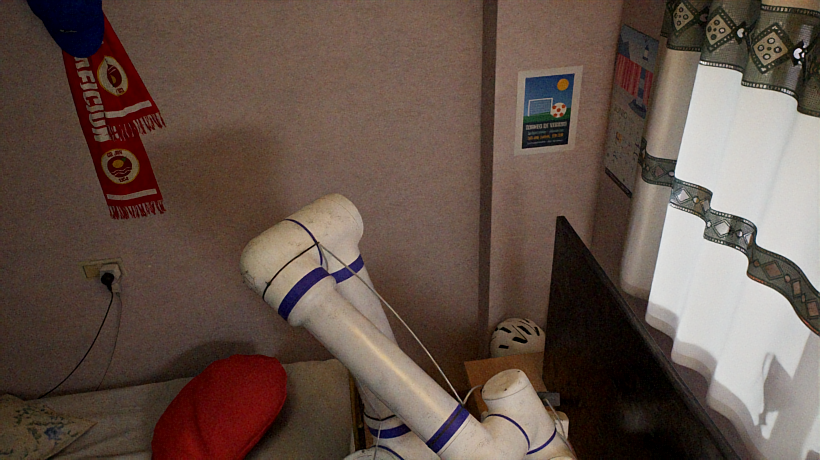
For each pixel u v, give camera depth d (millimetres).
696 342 1444
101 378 2447
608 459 1351
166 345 2404
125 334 2351
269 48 1864
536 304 2324
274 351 2494
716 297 1357
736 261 1286
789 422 1151
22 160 1946
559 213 2119
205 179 2060
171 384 2345
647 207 1582
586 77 1869
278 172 2082
